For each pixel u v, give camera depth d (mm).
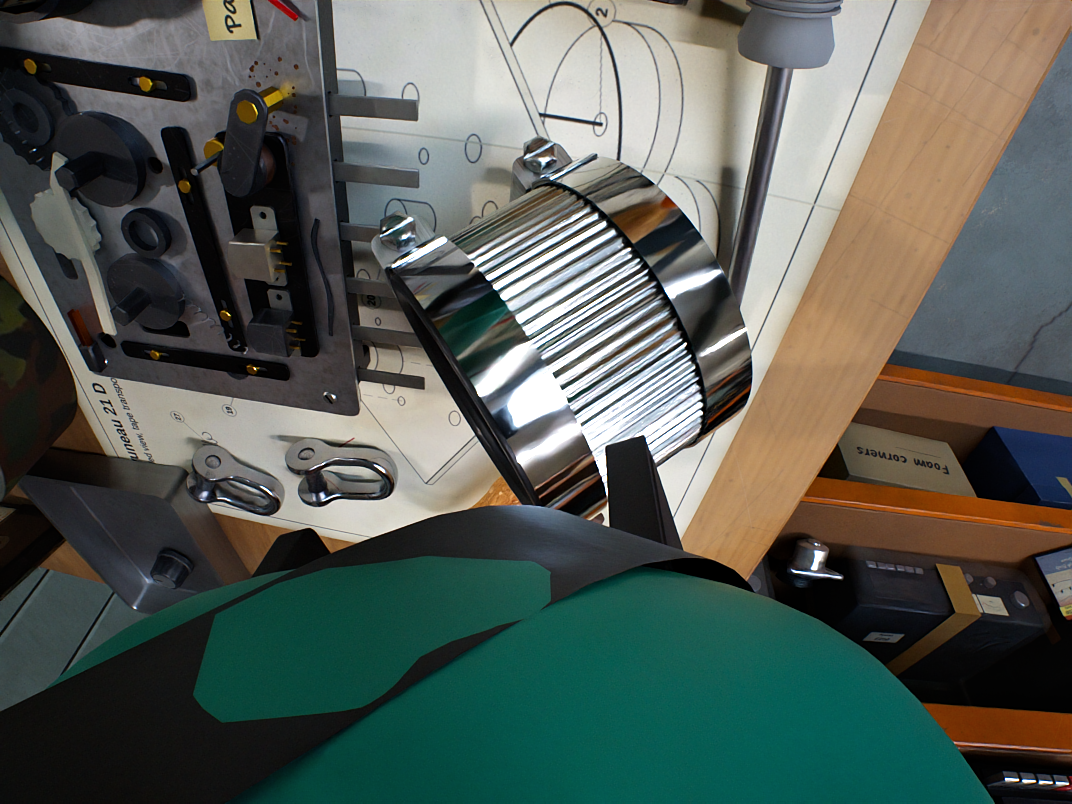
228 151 121
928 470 1031
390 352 204
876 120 134
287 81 122
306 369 181
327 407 191
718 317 107
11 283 203
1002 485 1017
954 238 152
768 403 200
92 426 258
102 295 163
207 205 145
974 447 1109
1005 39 117
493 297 102
